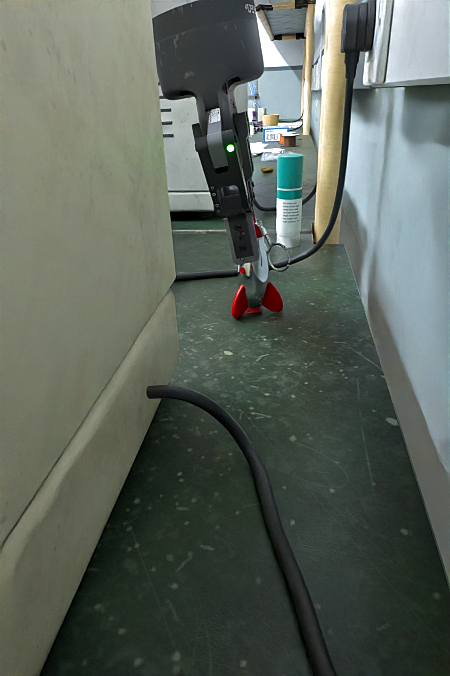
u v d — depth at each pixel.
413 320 0.391
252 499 0.217
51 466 0.139
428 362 0.345
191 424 0.268
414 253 0.395
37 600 0.134
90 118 0.158
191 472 0.234
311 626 0.158
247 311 0.403
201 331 0.374
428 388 0.343
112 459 0.188
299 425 0.264
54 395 0.139
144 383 0.227
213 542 0.197
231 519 0.207
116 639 0.163
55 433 0.141
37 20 0.124
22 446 0.123
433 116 0.353
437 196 0.337
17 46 0.115
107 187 0.174
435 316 0.332
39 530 0.133
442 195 0.325
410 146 0.420
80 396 0.157
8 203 0.114
